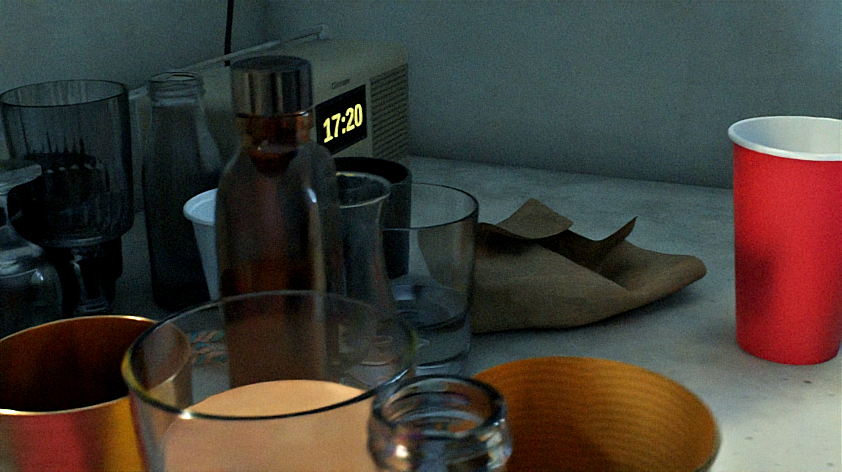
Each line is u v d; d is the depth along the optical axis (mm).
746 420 556
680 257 705
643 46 931
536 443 373
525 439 371
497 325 654
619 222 856
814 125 635
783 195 576
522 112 998
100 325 417
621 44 939
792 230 581
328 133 818
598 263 721
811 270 588
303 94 395
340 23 1048
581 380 366
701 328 664
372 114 886
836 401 574
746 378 600
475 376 352
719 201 903
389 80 907
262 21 1075
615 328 666
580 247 697
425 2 1003
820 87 881
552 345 645
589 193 930
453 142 1039
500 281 639
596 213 878
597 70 955
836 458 520
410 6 1011
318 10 1054
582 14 944
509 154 1018
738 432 545
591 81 961
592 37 947
